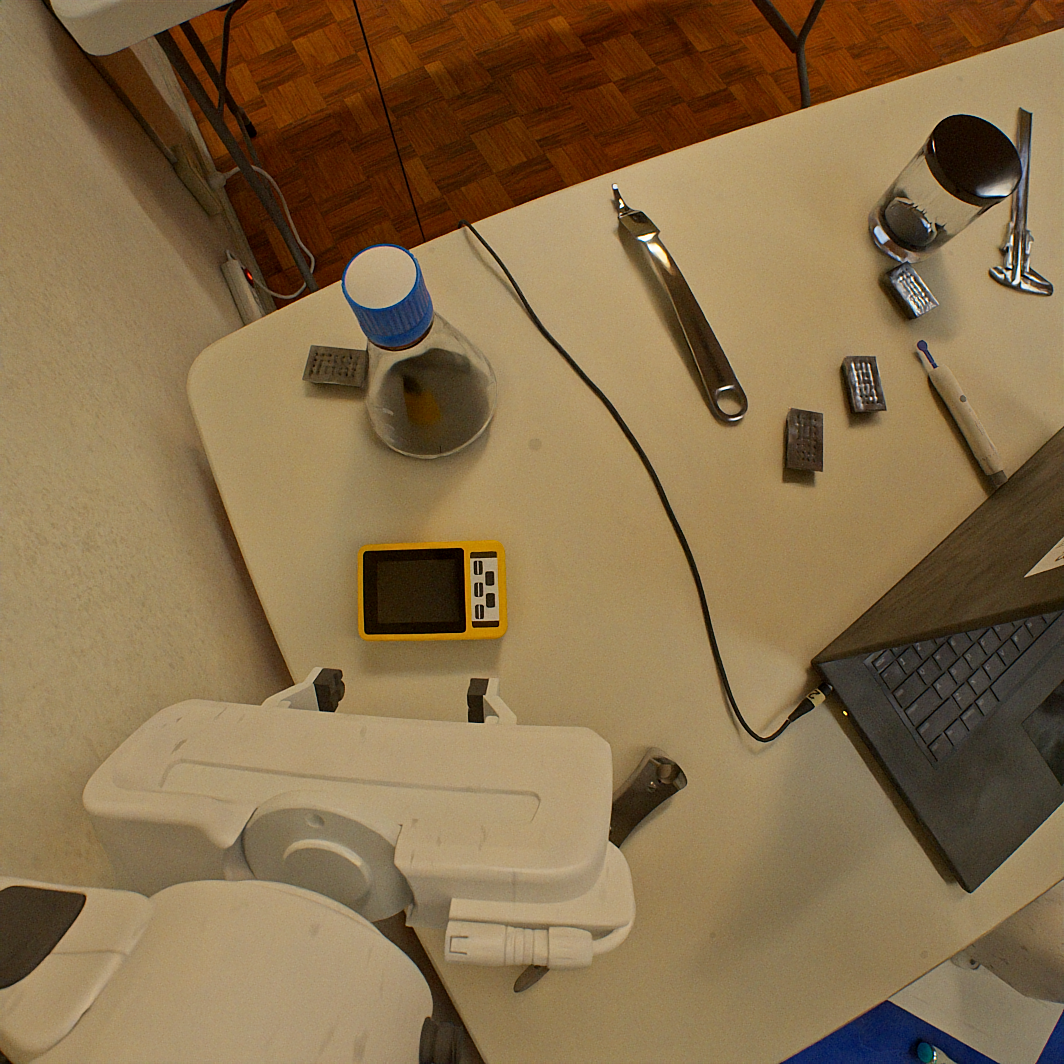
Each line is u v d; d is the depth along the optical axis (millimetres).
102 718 233
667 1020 349
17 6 490
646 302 417
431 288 416
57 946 99
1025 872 364
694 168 435
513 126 1258
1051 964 384
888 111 449
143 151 725
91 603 262
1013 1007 484
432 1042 110
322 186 1230
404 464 397
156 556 342
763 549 393
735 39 1311
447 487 396
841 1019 349
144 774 169
